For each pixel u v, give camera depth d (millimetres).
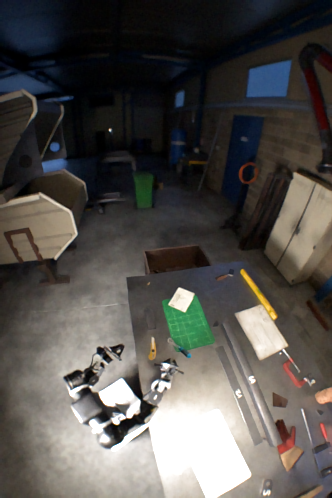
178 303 1423
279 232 2783
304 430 633
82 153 10728
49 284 2579
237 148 4216
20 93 964
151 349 1115
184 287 1554
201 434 717
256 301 1438
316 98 1472
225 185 5203
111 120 9740
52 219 1887
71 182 2563
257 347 1122
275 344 1126
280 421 713
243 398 856
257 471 515
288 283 2725
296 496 369
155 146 11548
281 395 839
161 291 1516
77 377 684
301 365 973
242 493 438
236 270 1725
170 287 1551
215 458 604
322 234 1936
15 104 1031
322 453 498
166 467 580
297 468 476
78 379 679
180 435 718
